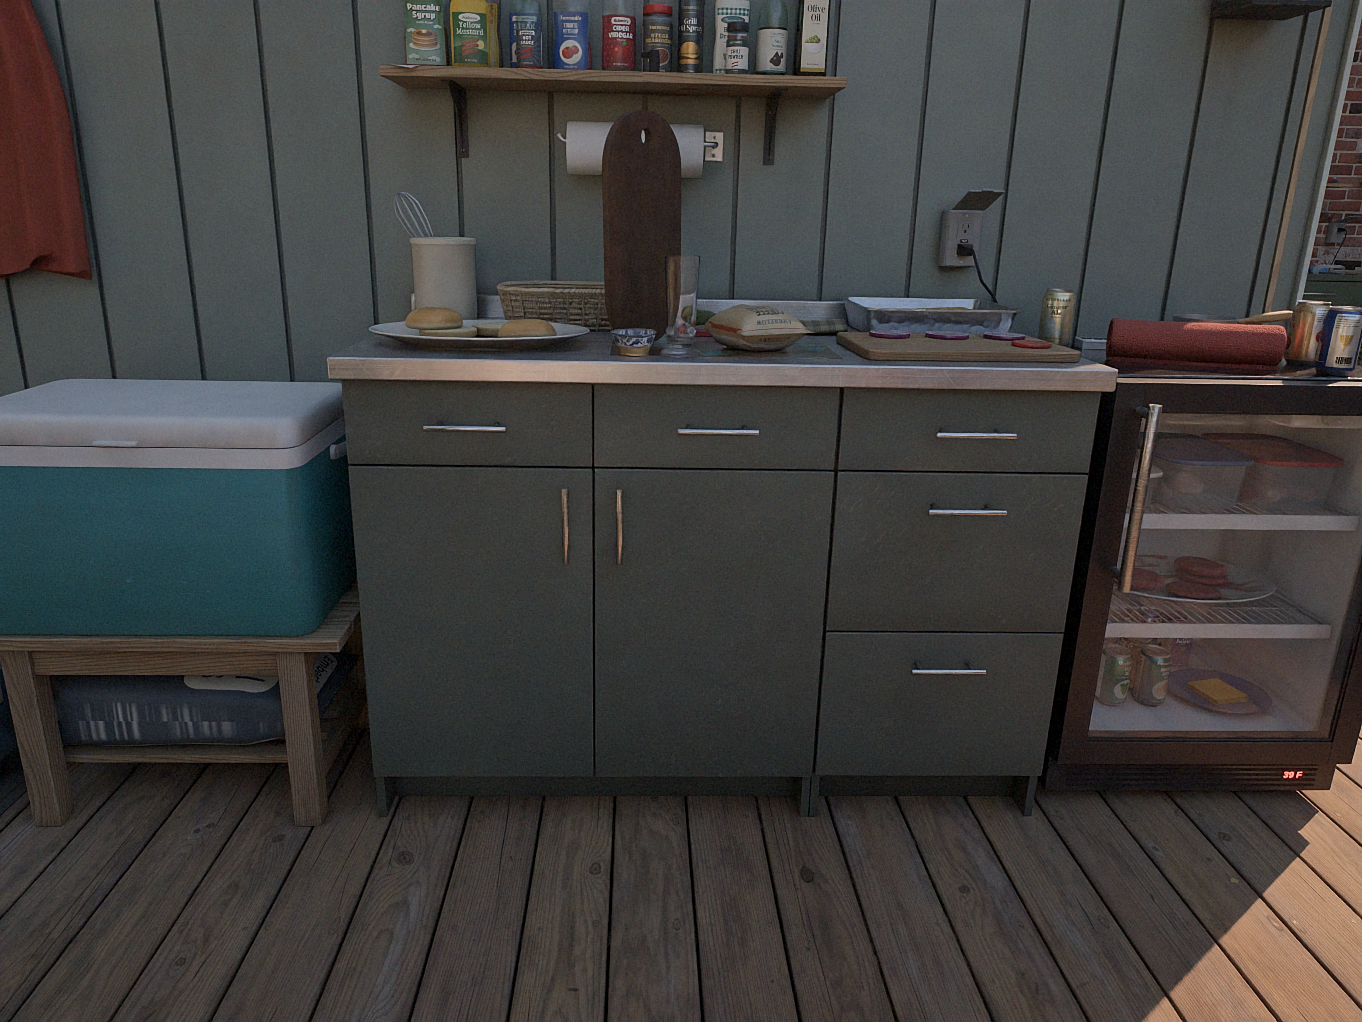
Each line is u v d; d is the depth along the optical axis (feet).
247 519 5.464
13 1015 4.675
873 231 7.070
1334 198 19.532
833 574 5.732
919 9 6.637
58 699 6.008
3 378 7.191
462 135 6.763
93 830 6.024
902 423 5.469
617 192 5.384
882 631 5.877
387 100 6.704
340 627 5.844
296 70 6.629
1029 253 7.152
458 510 5.541
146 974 4.913
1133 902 5.587
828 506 5.604
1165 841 6.147
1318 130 6.956
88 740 6.099
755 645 5.856
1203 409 5.602
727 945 5.194
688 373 5.230
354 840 5.984
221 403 5.679
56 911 5.337
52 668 5.756
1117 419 5.603
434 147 6.804
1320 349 5.887
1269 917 5.490
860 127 6.853
